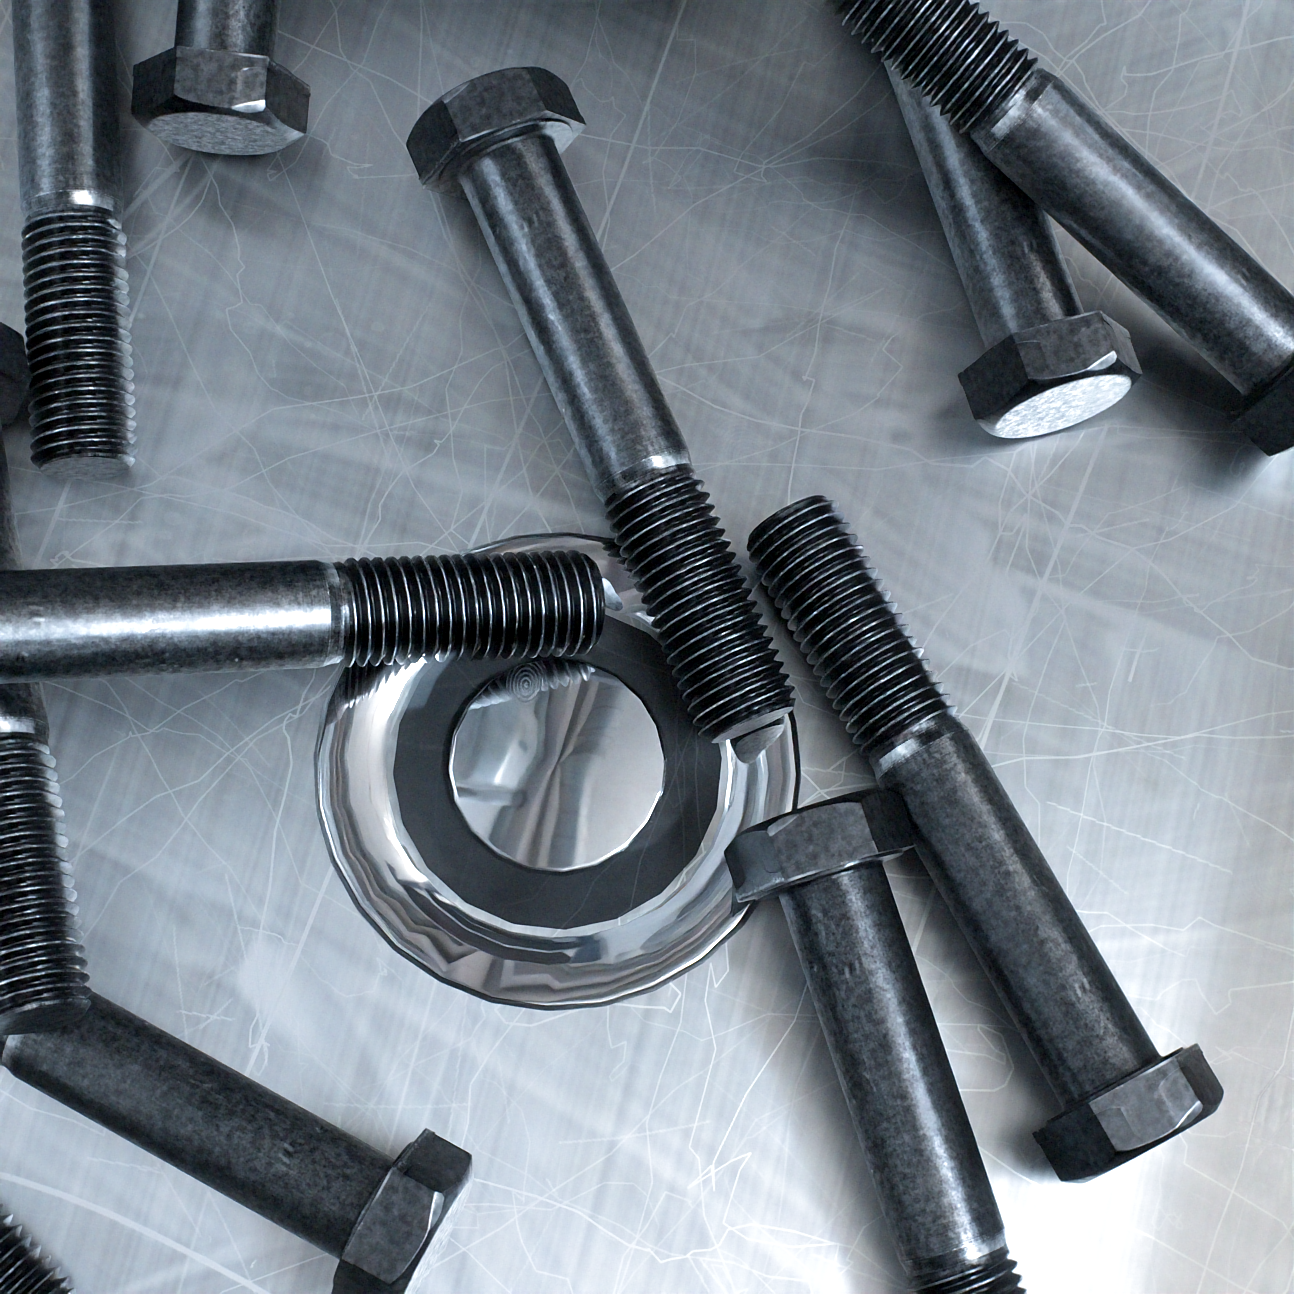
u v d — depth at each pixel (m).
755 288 0.491
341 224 0.493
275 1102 0.433
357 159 0.496
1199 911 0.463
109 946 0.458
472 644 0.452
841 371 0.487
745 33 0.504
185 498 0.478
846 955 0.436
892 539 0.479
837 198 0.496
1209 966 0.461
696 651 0.453
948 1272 0.427
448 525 0.478
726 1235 0.448
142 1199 0.447
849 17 0.460
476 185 0.472
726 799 0.466
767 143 0.498
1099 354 0.457
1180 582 0.478
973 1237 0.427
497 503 0.479
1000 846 0.443
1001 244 0.469
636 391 0.462
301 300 0.489
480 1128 0.451
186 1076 0.431
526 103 0.466
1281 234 0.496
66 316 0.466
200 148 0.490
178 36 0.477
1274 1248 0.449
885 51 0.461
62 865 0.430
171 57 0.467
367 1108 0.452
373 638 0.445
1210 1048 0.457
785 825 0.435
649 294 0.490
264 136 0.479
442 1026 0.455
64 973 0.419
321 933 0.459
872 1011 0.434
